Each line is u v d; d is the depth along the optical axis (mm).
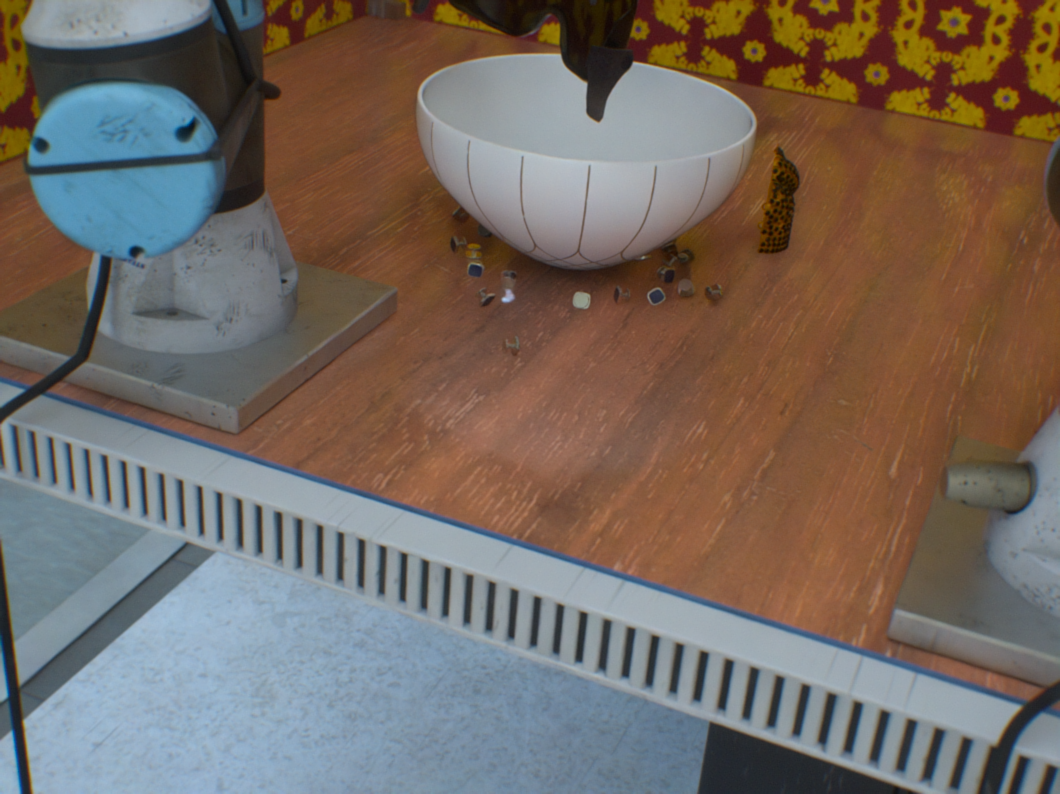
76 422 814
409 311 965
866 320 1009
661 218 944
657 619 698
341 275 963
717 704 699
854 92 1450
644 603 708
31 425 808
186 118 674
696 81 1085
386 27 1573
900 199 1228
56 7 665
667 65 1517
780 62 1467
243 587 1529
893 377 936
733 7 1463
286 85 1368
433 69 1451
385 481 780
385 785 1294
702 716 702
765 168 1270
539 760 1337
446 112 1066
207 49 696
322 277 958
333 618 1496
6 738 1308
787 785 1107
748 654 680
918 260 1113
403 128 1287
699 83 1083
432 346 923
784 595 718
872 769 675
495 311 975
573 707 1405
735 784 1127
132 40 663
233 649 1440
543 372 904
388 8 1598
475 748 1345
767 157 1296
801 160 1296
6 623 832
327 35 1528
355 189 1149
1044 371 961
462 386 880
